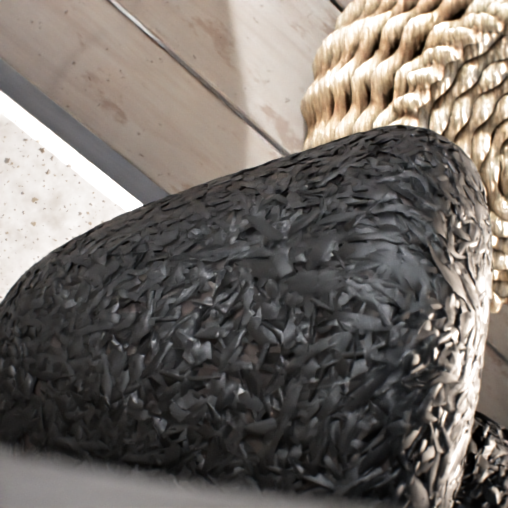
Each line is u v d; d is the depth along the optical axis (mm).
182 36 380
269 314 114
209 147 405
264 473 109
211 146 405
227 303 119
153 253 129
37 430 126
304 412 107
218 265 123
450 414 106
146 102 388
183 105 393
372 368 106
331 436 105
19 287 141
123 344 122
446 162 128
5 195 247
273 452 108
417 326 107
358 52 353
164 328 121
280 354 111
